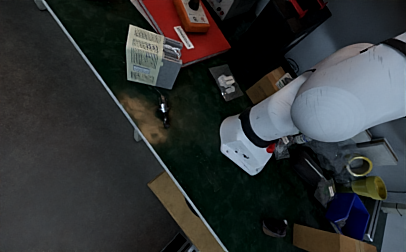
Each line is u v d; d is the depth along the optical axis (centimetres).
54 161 95.9
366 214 67.7
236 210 50.4
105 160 106.9
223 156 53.6
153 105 48.0
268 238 52.5
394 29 57.7
